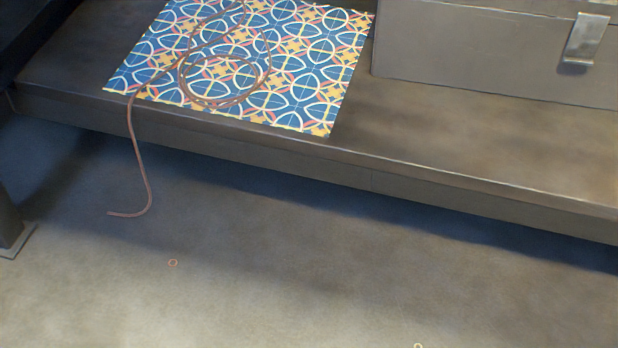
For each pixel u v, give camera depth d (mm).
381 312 814
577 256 876
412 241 886
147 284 833
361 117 753
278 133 733
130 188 938
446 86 790
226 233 889
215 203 923
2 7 880
